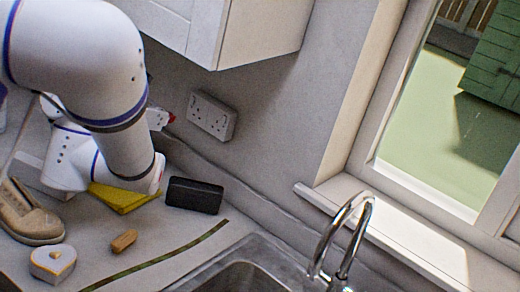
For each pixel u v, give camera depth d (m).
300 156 1.429
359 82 1.333
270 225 1.527
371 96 1.445
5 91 0.728
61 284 1.218
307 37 1.323
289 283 1.380
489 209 1.343
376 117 1.450
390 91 1.408
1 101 0.725
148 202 1.517
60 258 1.226
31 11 0.685
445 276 1.265
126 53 0.713
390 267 1.358
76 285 1.224
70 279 1.234
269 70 1.415
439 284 1.260
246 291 1.448
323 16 1.283
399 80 1.391
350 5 1.237
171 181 1.493
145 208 1.493
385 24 1.282
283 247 1.494
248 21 1.113
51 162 1.245
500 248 1.354
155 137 1.716
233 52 1.124
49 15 0.687
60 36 0.683
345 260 1.288
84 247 1.323
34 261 1.207
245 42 1.140
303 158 1.425
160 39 1.154
